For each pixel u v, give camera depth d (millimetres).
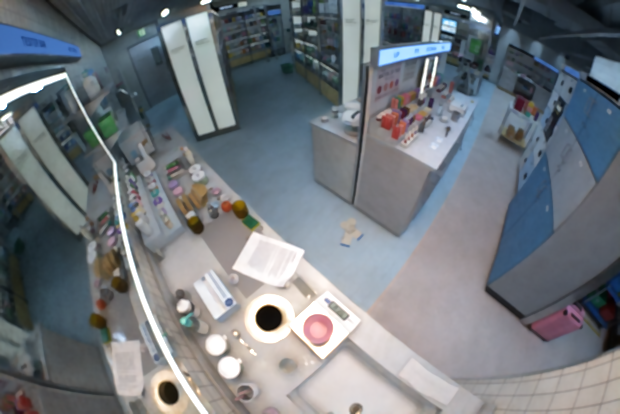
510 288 1213
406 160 1428
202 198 1166
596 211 441
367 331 727
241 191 2535
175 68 2441
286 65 5589
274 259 965
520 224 1350
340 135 1812
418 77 1730
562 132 935
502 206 2052
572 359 606
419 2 5662
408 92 1734
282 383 619
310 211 2266
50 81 390
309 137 3159
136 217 883
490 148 2825
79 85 894
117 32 2672
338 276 1787
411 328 1417
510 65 4536
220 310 761
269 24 5933
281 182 2578
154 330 466
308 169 2691
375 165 1696
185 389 363
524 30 3263
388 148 1494
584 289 552
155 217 1078
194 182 1289
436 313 1455
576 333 761
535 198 1224
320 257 1919
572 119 756
